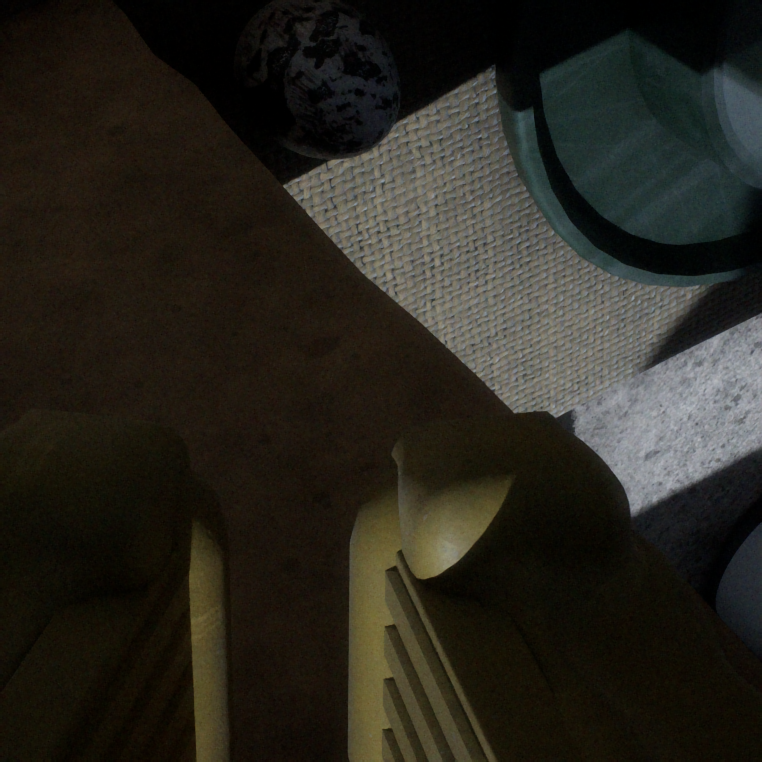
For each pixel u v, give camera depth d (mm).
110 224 210
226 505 178
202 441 184
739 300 404
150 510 110
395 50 297
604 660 107
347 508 175
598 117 324
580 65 312
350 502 176
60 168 221
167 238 207
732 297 402
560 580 111
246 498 178
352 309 196
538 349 372
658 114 328
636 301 382
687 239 363
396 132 309
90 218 212
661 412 1835
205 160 218
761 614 2054
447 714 102
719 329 407
